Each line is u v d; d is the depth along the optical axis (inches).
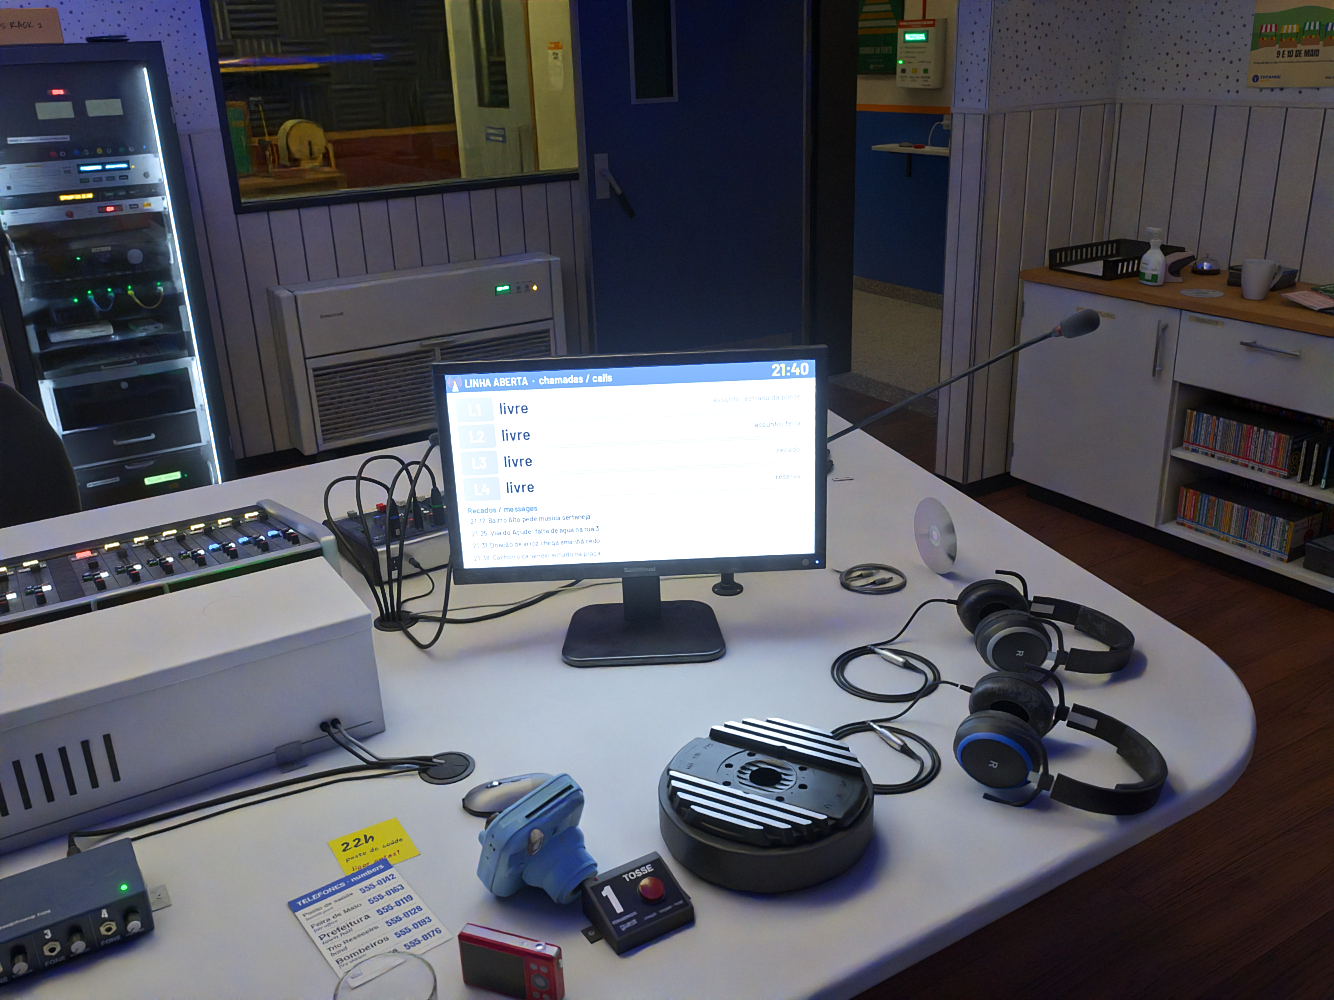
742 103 198.23
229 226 172.58
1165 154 150.76
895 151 265.59
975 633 59.65
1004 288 154.41
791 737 50.24
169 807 52.15
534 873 44.43
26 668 51.04
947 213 153.02
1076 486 151.74
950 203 152.34
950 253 154.26
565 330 197.02
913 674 60.55
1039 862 46.59
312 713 55.03
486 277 186.77
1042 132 149.89
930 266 274.23
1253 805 97.47
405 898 45.90
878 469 89.12
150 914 44.41
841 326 222.52
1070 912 86.50
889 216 282.37
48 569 70.42
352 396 184.54
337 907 45.55
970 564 72.72
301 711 54.70
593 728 56.89
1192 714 56.11
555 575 63.25
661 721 57.25
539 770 53.77
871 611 67.31
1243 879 89.14
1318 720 108.84
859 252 294.43
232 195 171.12
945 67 257.14
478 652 64.47
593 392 60.06
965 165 148.77
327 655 54.57
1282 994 78.52
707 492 61.97
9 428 90.08
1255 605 130.58
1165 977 80.30
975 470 161.66
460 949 40.95
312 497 87.97
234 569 65.08
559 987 40.35
